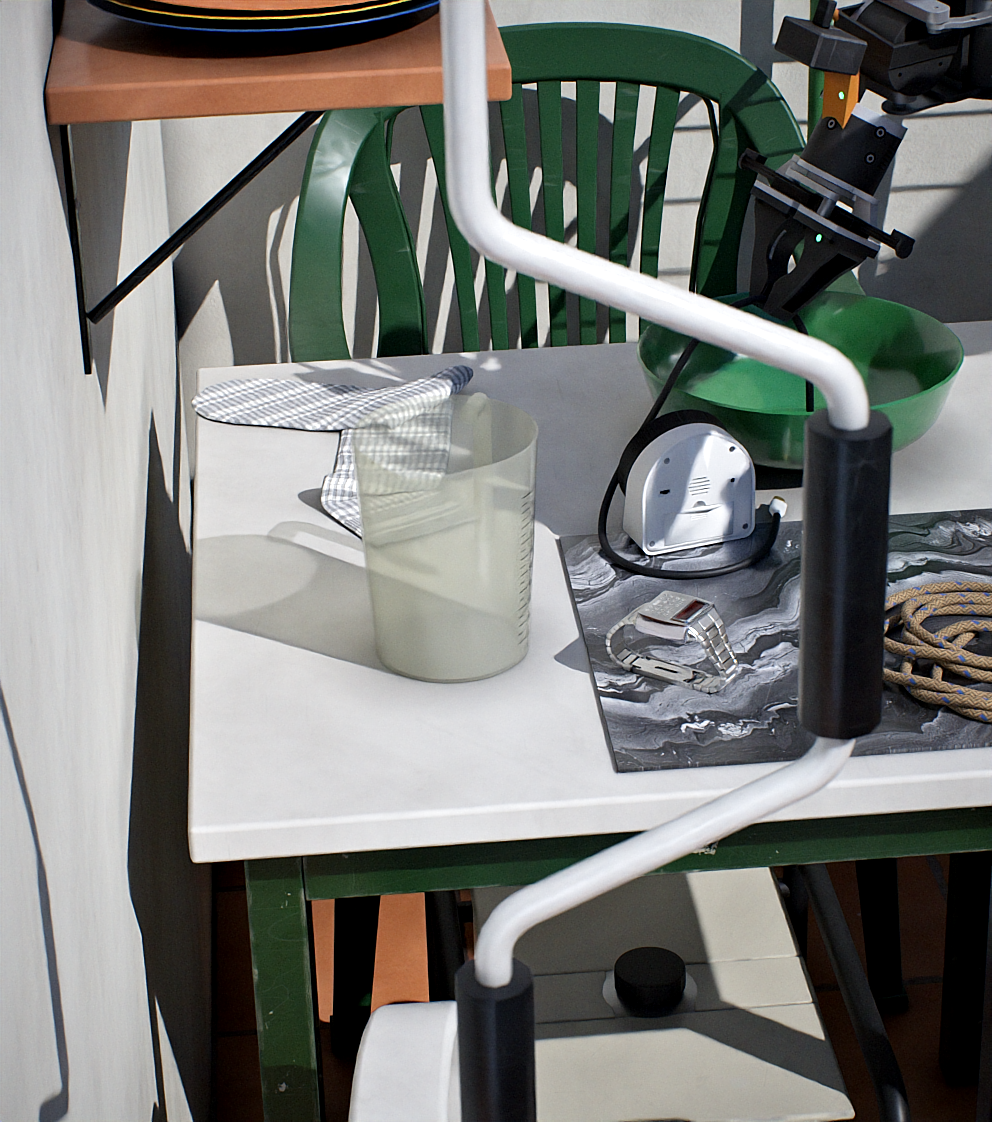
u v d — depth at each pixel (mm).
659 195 2751
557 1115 1961
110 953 1477
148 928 1802
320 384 2165
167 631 2285
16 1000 1024
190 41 1462
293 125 1512
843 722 836
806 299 1856
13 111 1233
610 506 1960
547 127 2731
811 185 1833
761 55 2817
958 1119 2473
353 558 1897
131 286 1544
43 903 1144
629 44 2709
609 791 1613
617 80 2723
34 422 1239
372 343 2918
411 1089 1508
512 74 2711
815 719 840
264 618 1821
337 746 1669
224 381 2187
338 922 2536
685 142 2850
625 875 862
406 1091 1506
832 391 796
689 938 2154
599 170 2855
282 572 1881
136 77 1405
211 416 2117
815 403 2091
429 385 2120
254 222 2847
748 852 1666
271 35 1449
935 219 2912
